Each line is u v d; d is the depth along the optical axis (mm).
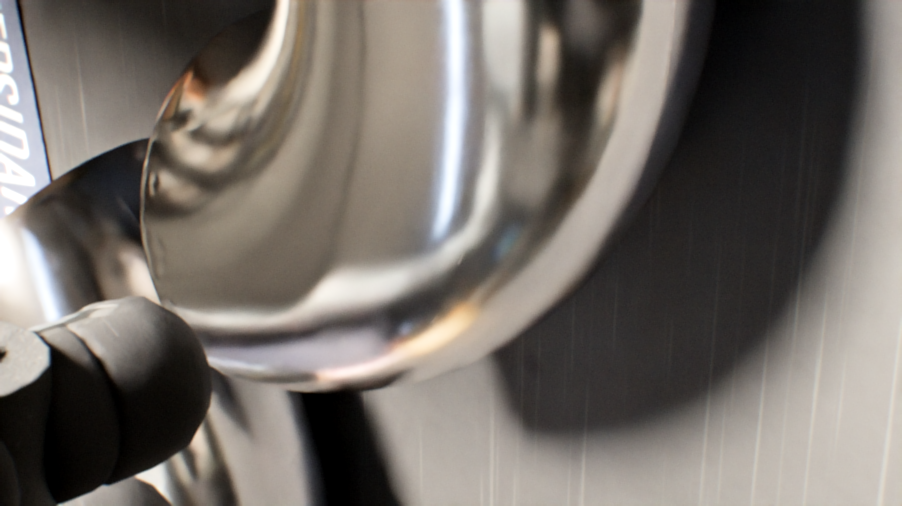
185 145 364
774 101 352
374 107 317
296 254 344
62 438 189
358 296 342
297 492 447
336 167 328
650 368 397
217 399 432
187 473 430
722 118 361
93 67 480
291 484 445
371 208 328
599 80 312
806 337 368
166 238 367
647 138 326
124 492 212
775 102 352
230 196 352
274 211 343
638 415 404
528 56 307
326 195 332
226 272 358
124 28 466
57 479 190
